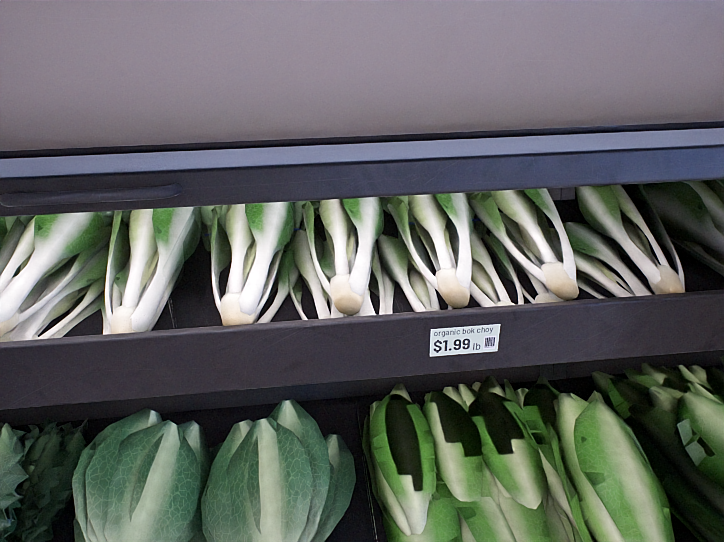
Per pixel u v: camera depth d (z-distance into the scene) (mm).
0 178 353
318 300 616
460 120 302
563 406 784
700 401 661
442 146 381
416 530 720
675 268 691
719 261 616
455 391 955
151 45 242
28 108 260
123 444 749
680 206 674
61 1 229
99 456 704
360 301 551
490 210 686
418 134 380
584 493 672
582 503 672
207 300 672
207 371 543
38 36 234
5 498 658
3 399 531
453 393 948
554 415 892
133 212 654
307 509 674
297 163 373
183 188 365
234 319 533
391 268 681
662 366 730
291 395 1027
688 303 573
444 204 654
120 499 674
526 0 249
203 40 243
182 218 649
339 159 376
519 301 623
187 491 737
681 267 617
